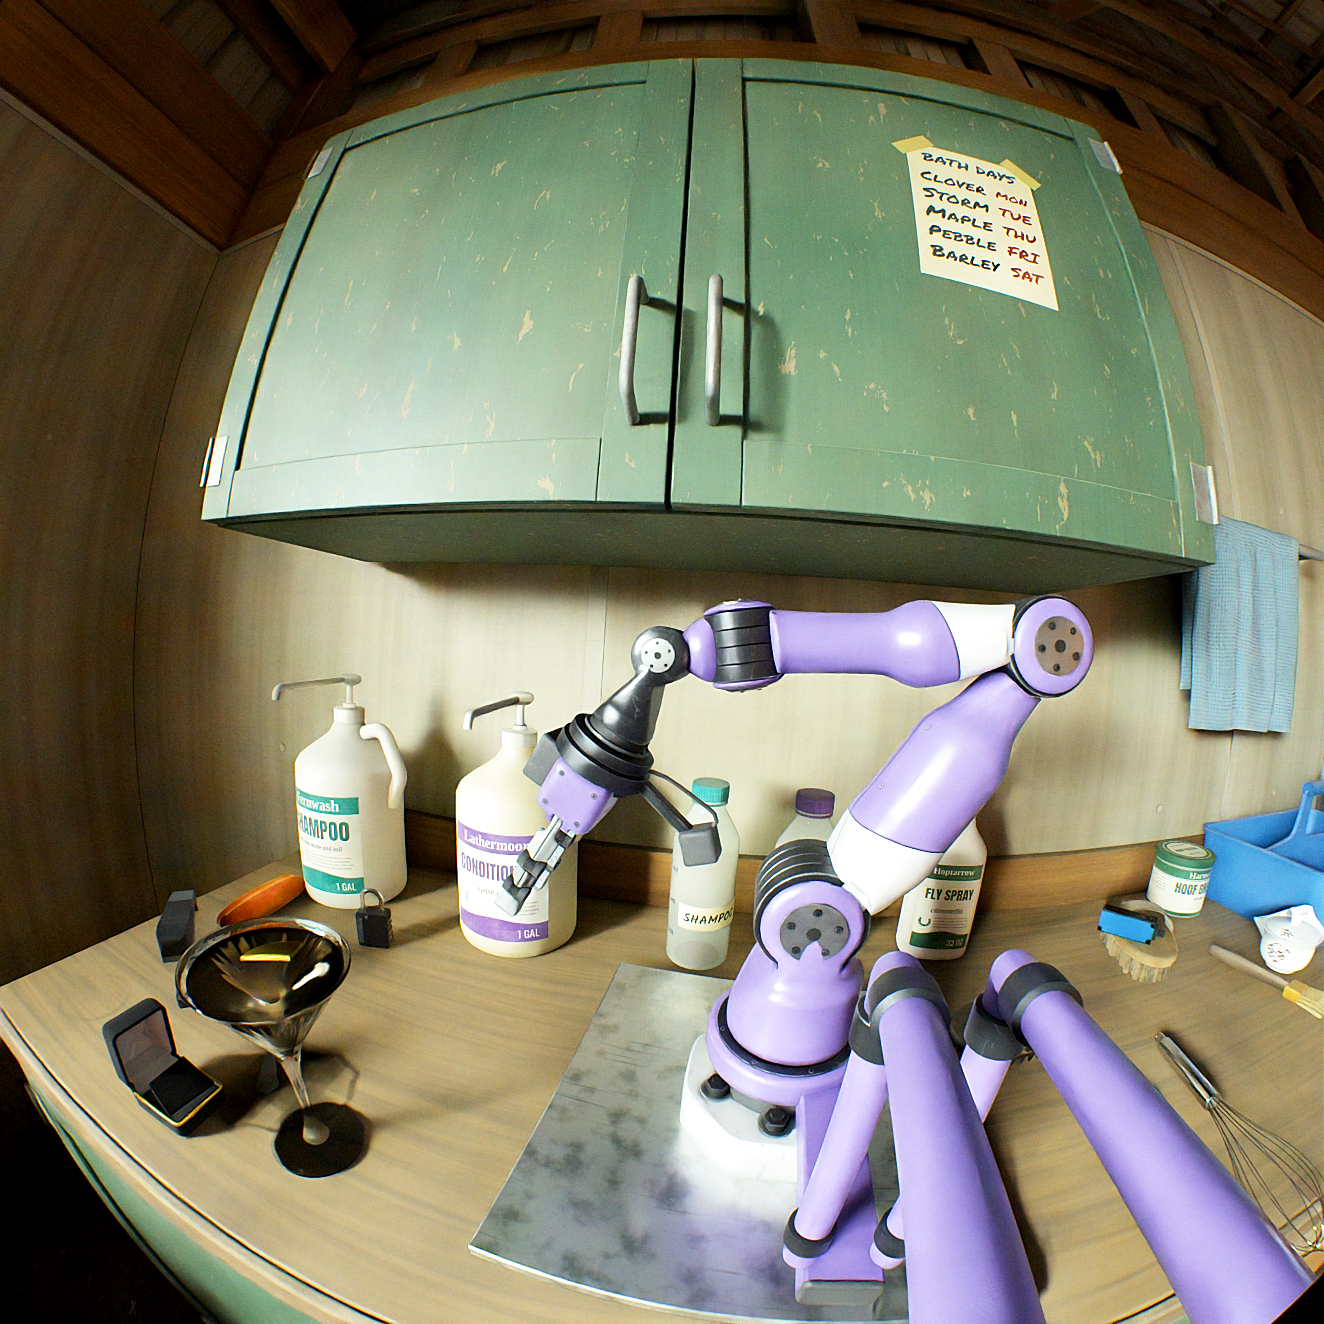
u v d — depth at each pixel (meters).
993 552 0.410
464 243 0.399
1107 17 0.752
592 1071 0.336
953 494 0.342
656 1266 0.162
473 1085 0.310
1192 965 0.363
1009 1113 0.257
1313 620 0.545
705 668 0.299
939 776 0.258
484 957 0.501
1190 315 0.586
